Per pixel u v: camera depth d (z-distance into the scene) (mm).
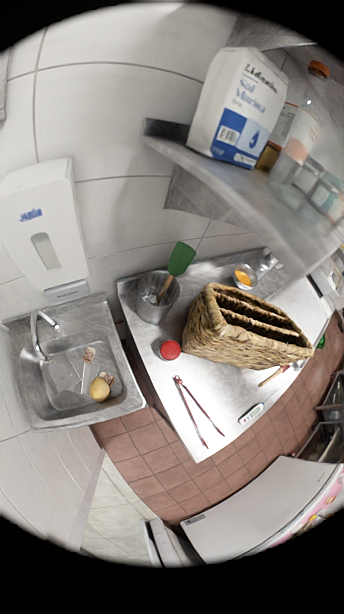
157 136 185
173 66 80
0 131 65
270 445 899
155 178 266
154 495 541
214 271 713
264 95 67
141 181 261
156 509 421
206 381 456
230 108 87
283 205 119
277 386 474
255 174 169
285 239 76
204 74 96
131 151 202
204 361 492
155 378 435
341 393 1114
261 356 364
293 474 407
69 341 500
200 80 107
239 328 289
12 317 390
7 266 251
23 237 148
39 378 428
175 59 68
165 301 571
